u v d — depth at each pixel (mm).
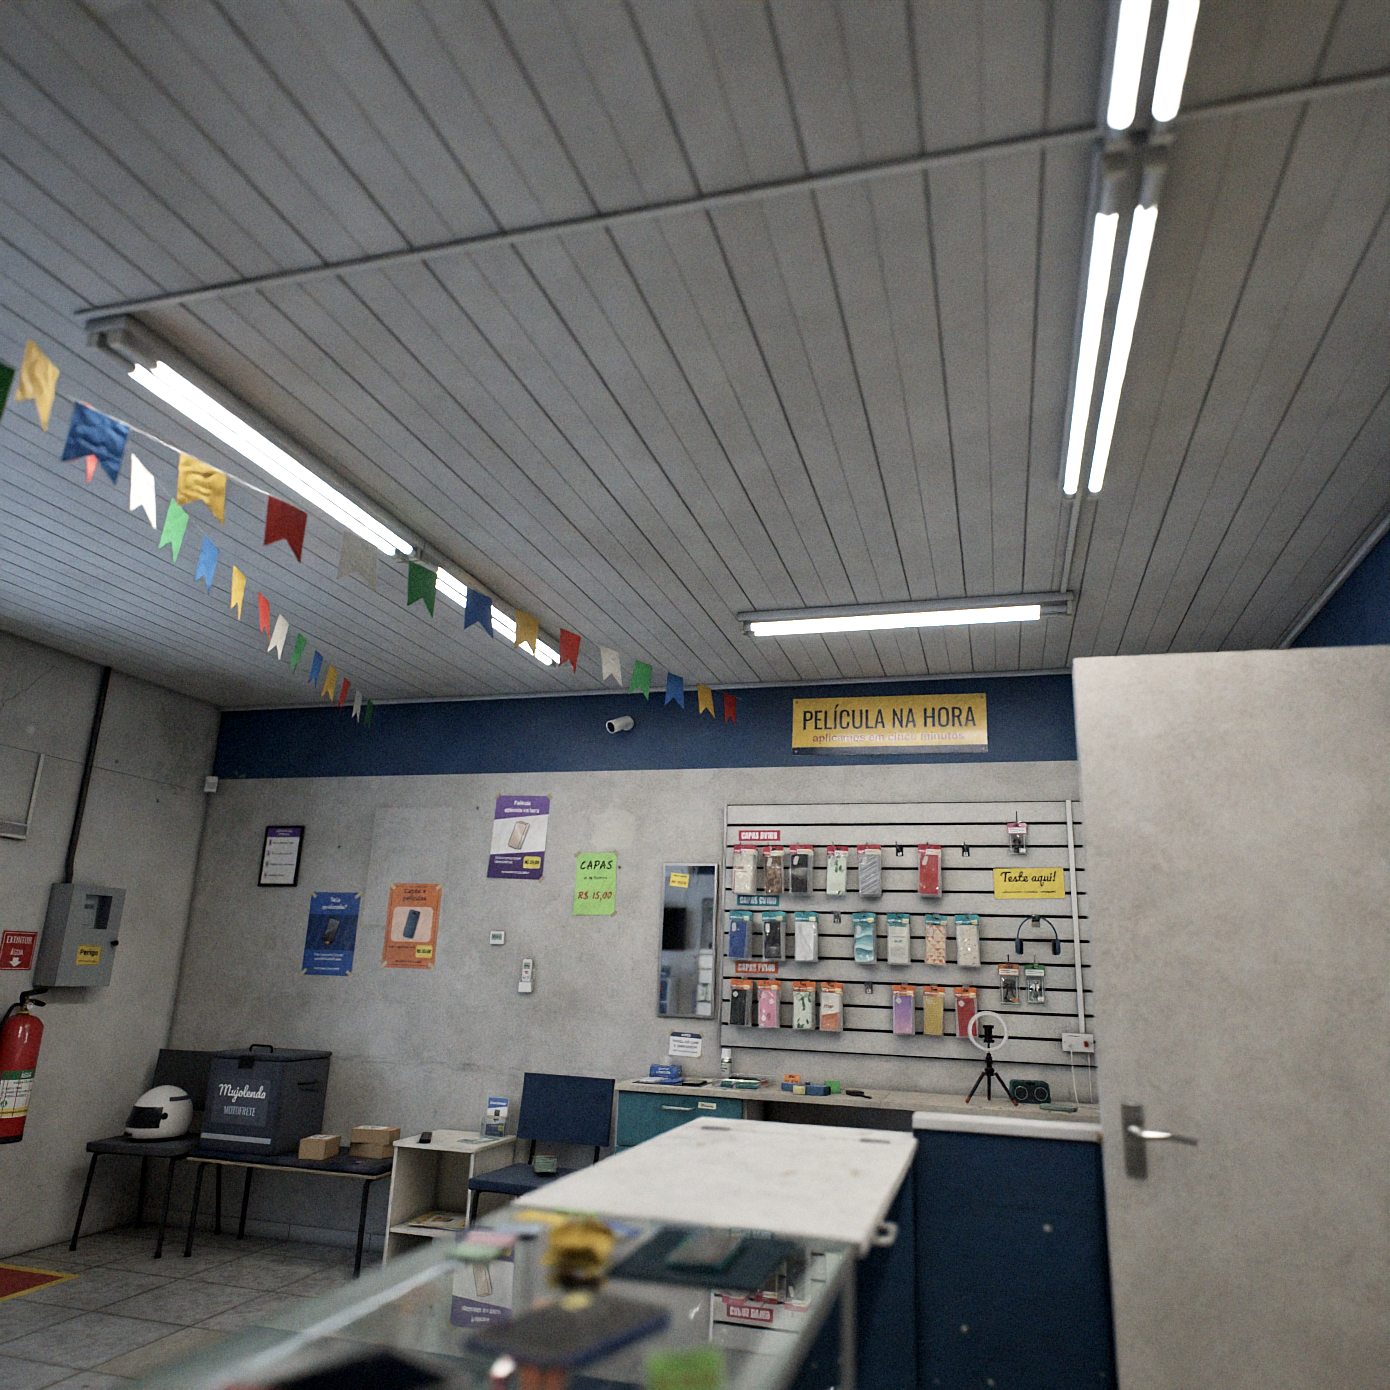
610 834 4969
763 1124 2589
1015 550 3327
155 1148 4633
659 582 3710
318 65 1610
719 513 3134
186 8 1521
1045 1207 2337
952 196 1833
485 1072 4830
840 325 2208
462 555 3528
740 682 4952
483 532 3333
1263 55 1536
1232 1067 2164
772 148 1741
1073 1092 4122
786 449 2738
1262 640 4099
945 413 2537
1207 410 2483
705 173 1801
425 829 5260
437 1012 4977
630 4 1490
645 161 1779
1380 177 1757
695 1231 1490
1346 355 2250
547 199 1874
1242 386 2379
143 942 5225
